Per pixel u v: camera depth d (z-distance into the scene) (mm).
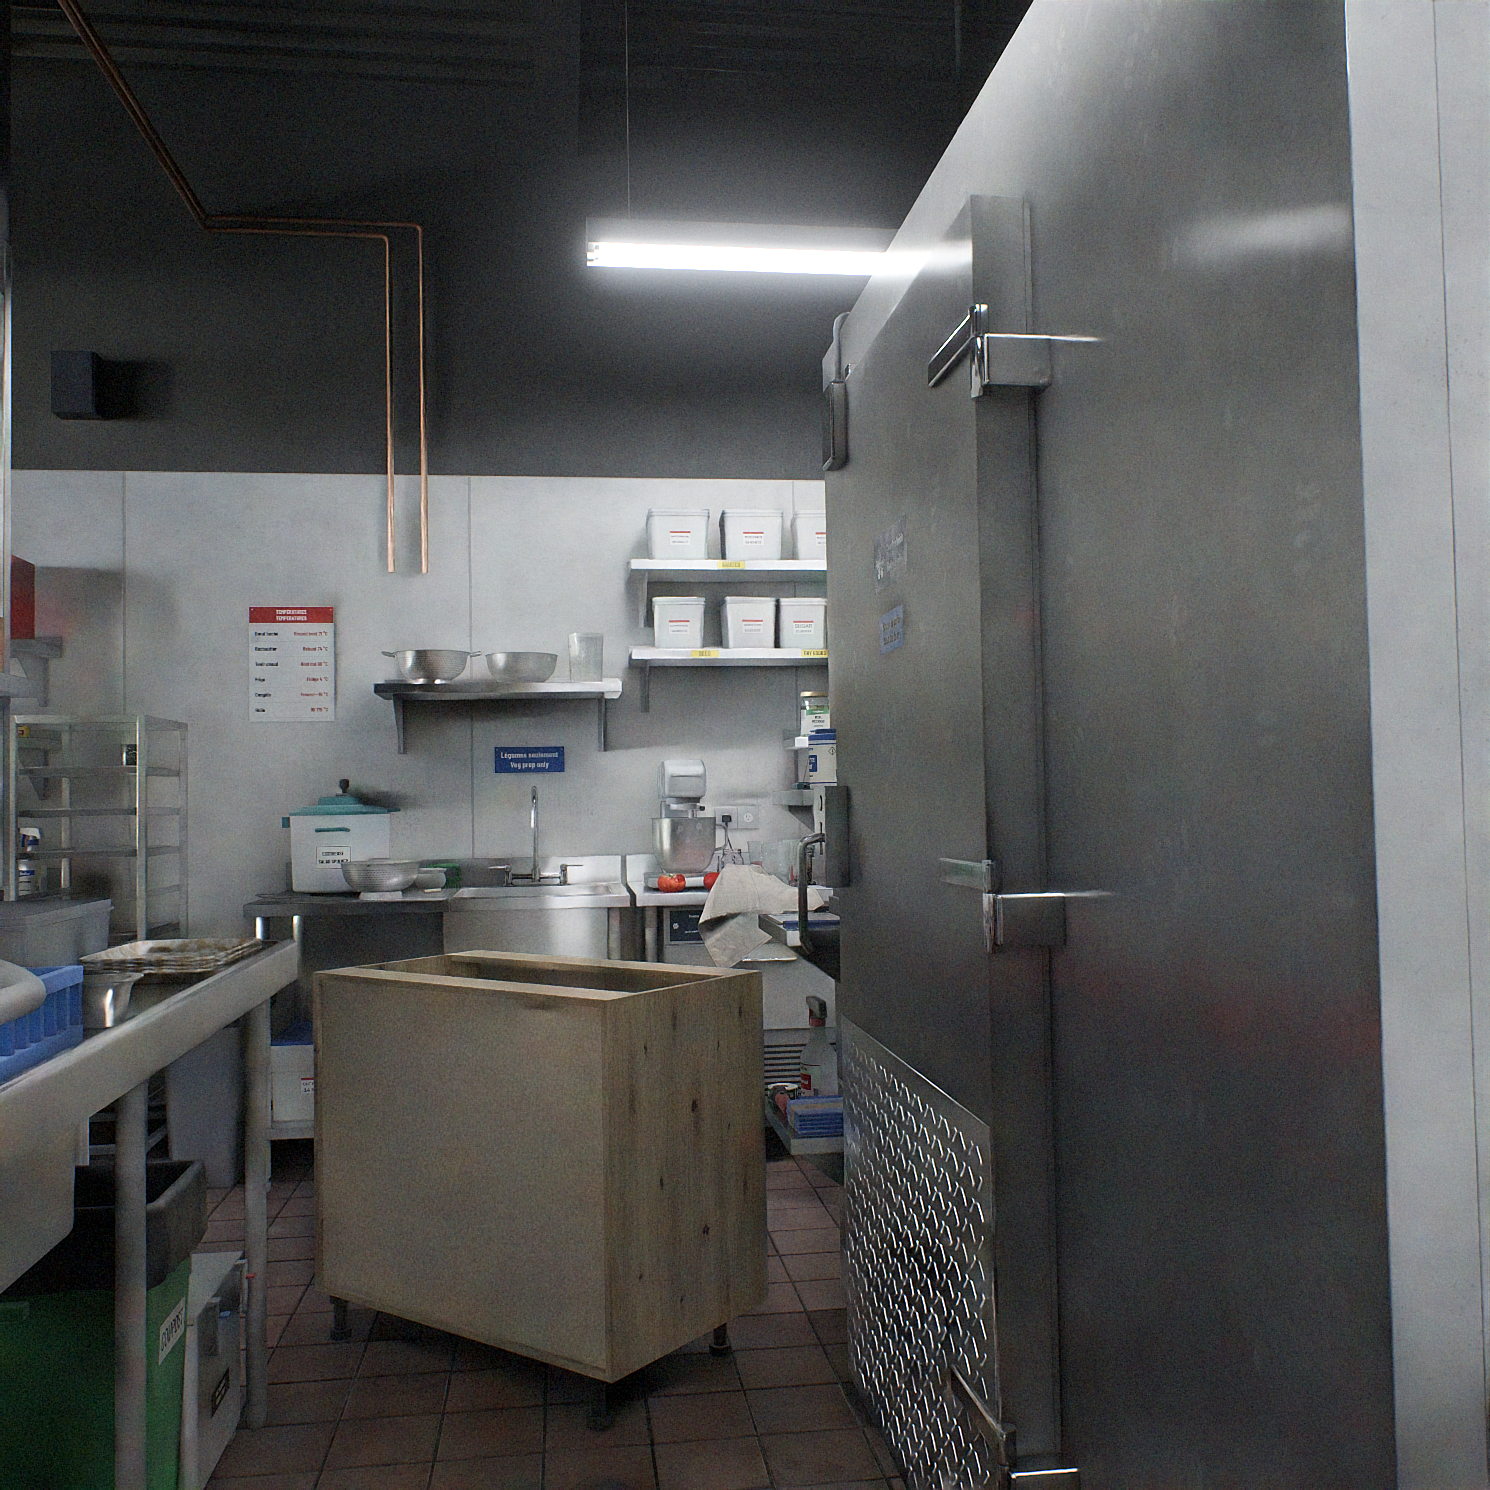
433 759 5043
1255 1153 1326
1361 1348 1153
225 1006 2182
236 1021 4318
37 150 4942
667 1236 2742
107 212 4966
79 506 4914
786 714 5224
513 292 5149
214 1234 3872
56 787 4866
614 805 5124
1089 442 1719
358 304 5072
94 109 4974
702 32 4904
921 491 2179
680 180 5250
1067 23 1775
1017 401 1900
